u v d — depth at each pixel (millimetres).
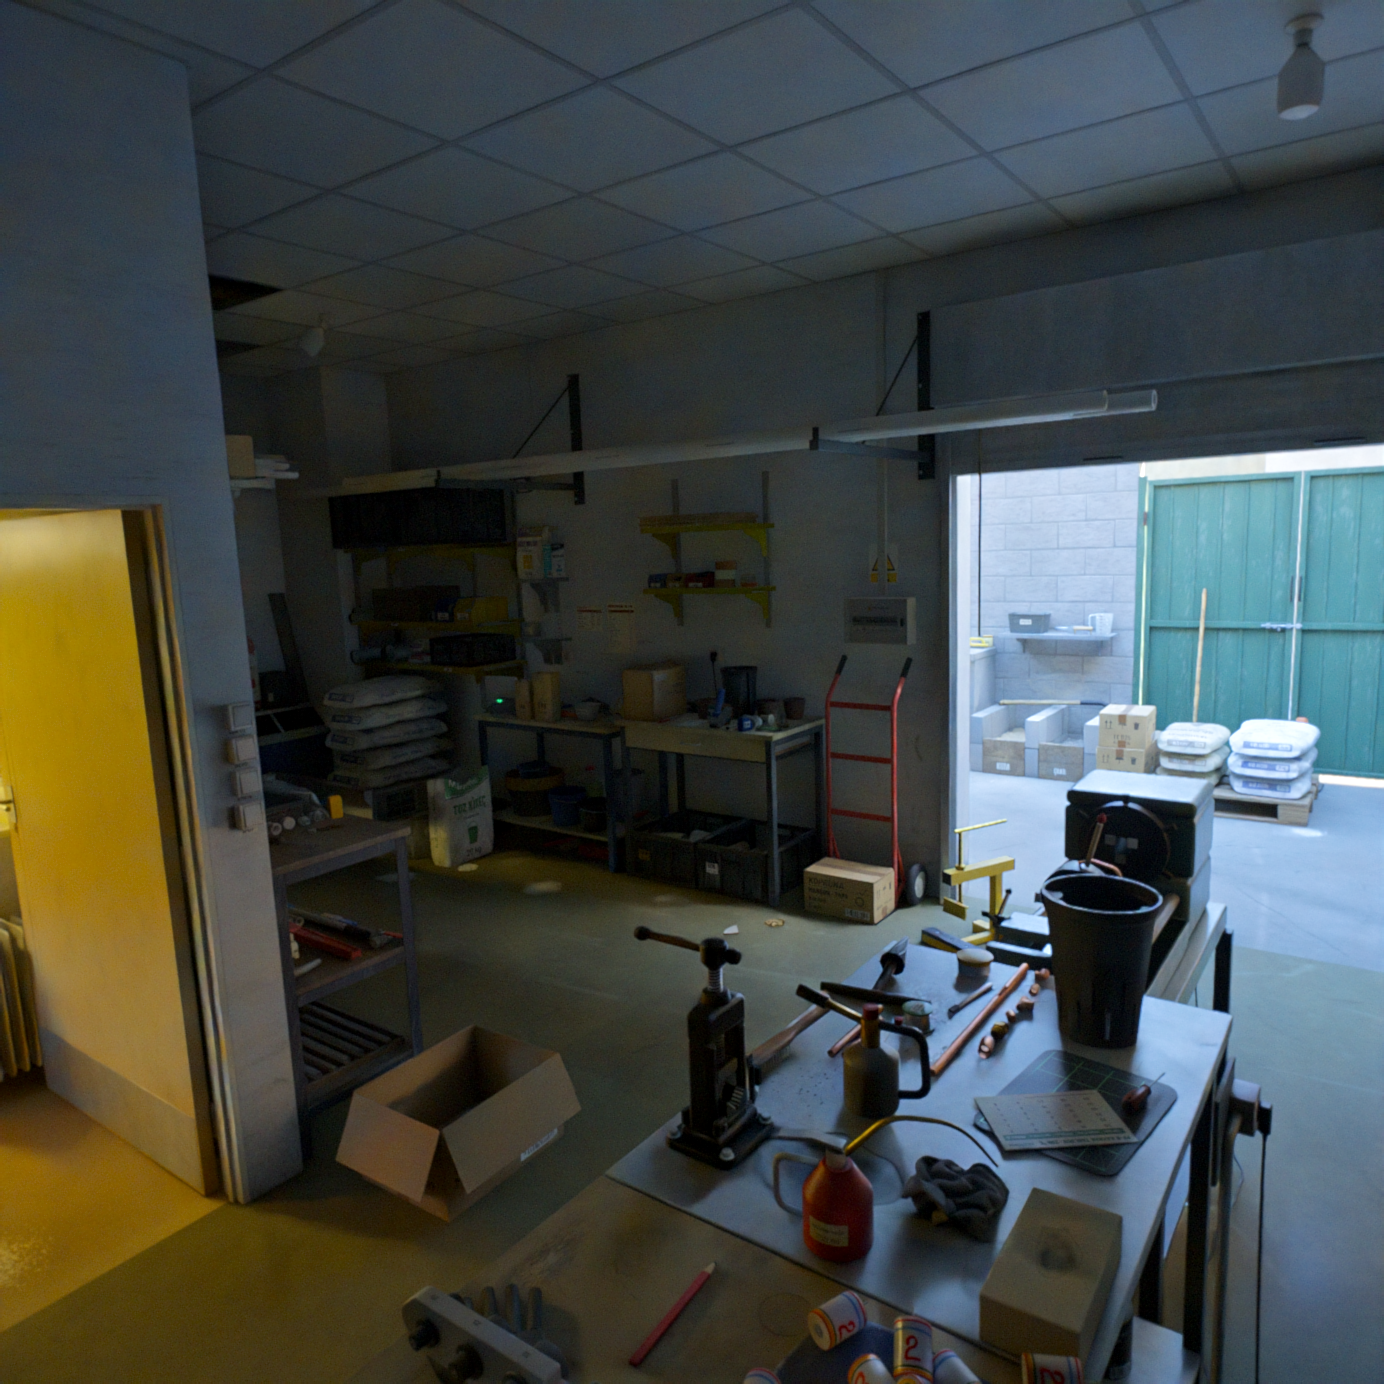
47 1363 2213
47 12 2175
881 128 2979
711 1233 1313
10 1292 2434
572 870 5446
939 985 2007
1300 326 3482
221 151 2960
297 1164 2858
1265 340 3549
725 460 5199
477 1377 978
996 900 4261
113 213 2315
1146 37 2486
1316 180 3556
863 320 4639
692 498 5358
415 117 2778
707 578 5104
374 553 6453
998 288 4259
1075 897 1868
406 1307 1044
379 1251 2527
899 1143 1491
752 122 2900
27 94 2161
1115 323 3828
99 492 2326
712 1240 1300
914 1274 1226
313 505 6562
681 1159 1473
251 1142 2737
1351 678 6509
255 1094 2738
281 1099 2804
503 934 4578
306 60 2436
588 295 4824
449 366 6319
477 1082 3182
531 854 5760
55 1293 2425
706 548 5351
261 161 3046
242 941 2681
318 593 6672
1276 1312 2222
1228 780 6245
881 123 2943
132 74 2330
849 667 4945
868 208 3702
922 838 4845
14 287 2163
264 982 2740
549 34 2357
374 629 6569
